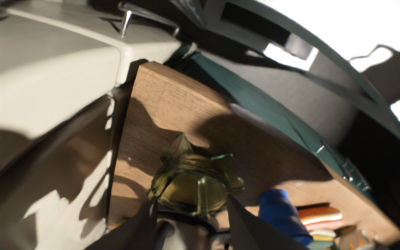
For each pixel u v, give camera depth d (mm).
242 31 662
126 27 171
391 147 787
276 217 151
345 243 204
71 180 141
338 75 718
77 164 143
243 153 168
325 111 879
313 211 184
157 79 142
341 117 857
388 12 56
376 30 74
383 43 76
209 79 381
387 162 876
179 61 485
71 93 90
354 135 887
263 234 59
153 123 172
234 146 165
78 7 338
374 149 873
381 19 65
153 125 173
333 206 188
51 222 119
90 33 142
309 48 536
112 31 177
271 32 554
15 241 67
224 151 172
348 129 882
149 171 222
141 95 155
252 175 184
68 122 118
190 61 470
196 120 158
